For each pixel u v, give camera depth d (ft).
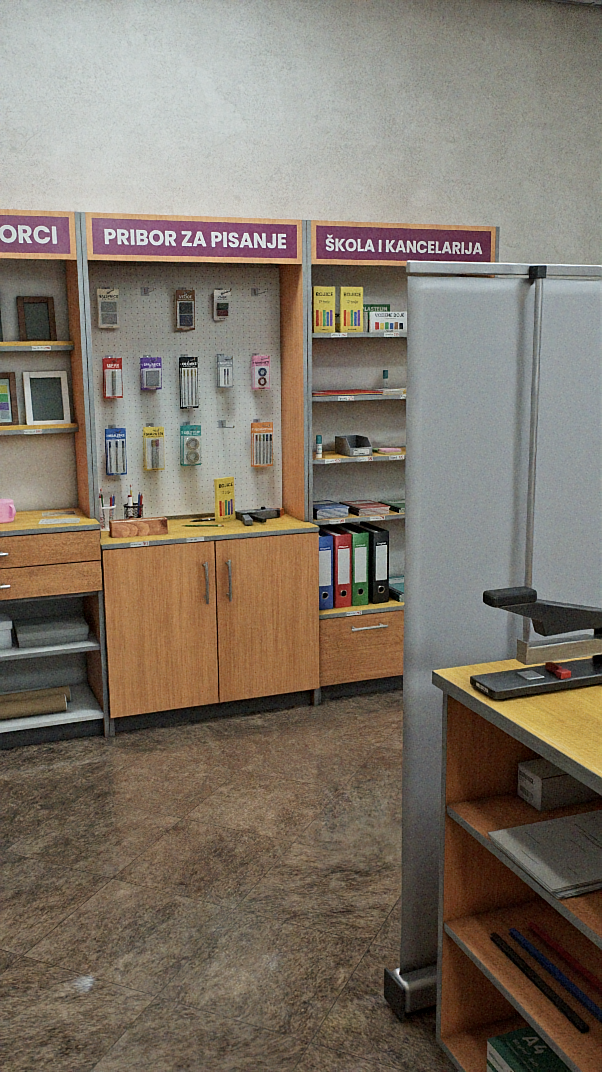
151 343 13.349
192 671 13.035
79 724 12.813
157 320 13.323
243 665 13.284
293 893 9.196
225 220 12.526
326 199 13.978
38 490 13.224
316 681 13.725
